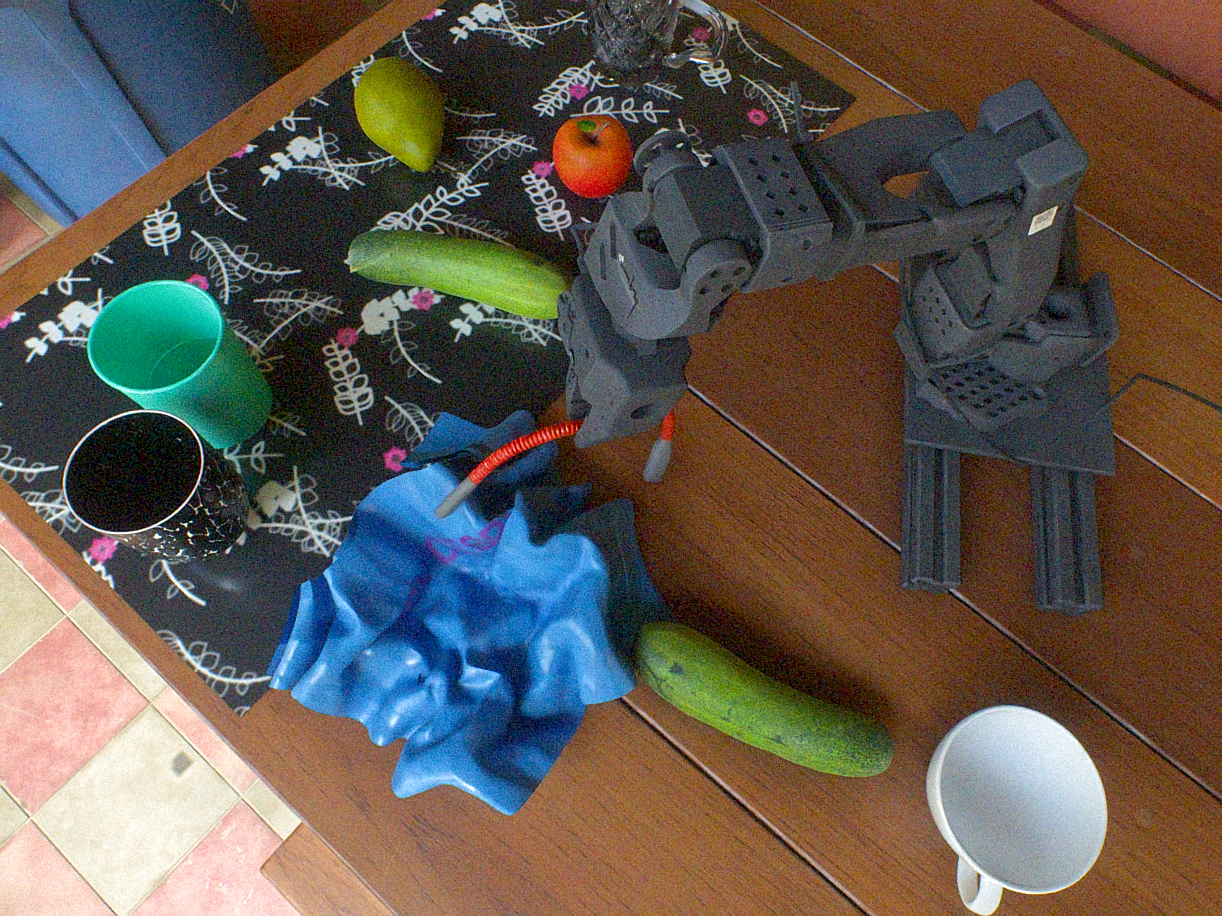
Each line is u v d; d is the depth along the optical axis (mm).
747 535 549
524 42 699
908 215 320
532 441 426
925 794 495
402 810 472
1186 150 708
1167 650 539
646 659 474
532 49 697
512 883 462
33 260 590
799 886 472
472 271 565
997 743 493
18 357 559
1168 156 704
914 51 730
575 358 366
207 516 452
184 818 1134
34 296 577
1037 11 761
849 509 562
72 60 1067
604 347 348
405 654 483
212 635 500
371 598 470
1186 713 525
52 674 1191
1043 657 532
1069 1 850
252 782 1156
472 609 495
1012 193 343
